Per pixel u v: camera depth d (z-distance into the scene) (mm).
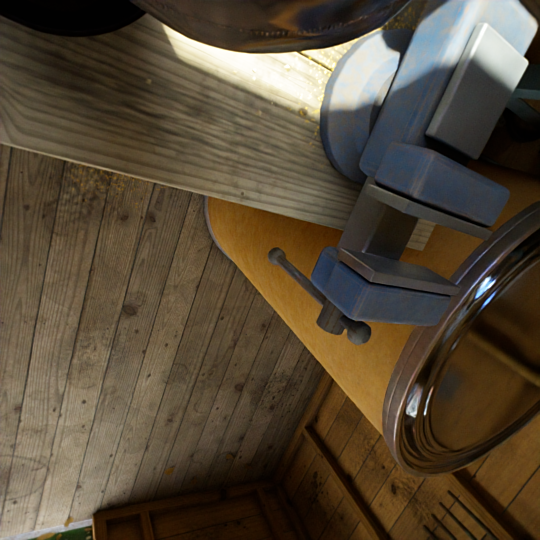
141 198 1135
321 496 1873
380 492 1595
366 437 1696
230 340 1545
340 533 1742
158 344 1399
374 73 283
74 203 1059
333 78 290
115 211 1118
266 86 276
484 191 259
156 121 255
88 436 1447
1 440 1291
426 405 567
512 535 1149
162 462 1695
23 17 140
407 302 277
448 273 507
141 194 1130
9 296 1093
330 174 336
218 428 1758
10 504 1430
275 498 2091
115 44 225
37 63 214
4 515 1441
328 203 349
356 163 320
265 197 318
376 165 276
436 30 247
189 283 1341
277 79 278
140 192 1126
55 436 1381
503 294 514
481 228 276
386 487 1574
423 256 544
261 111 283
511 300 533
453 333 504
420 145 258
